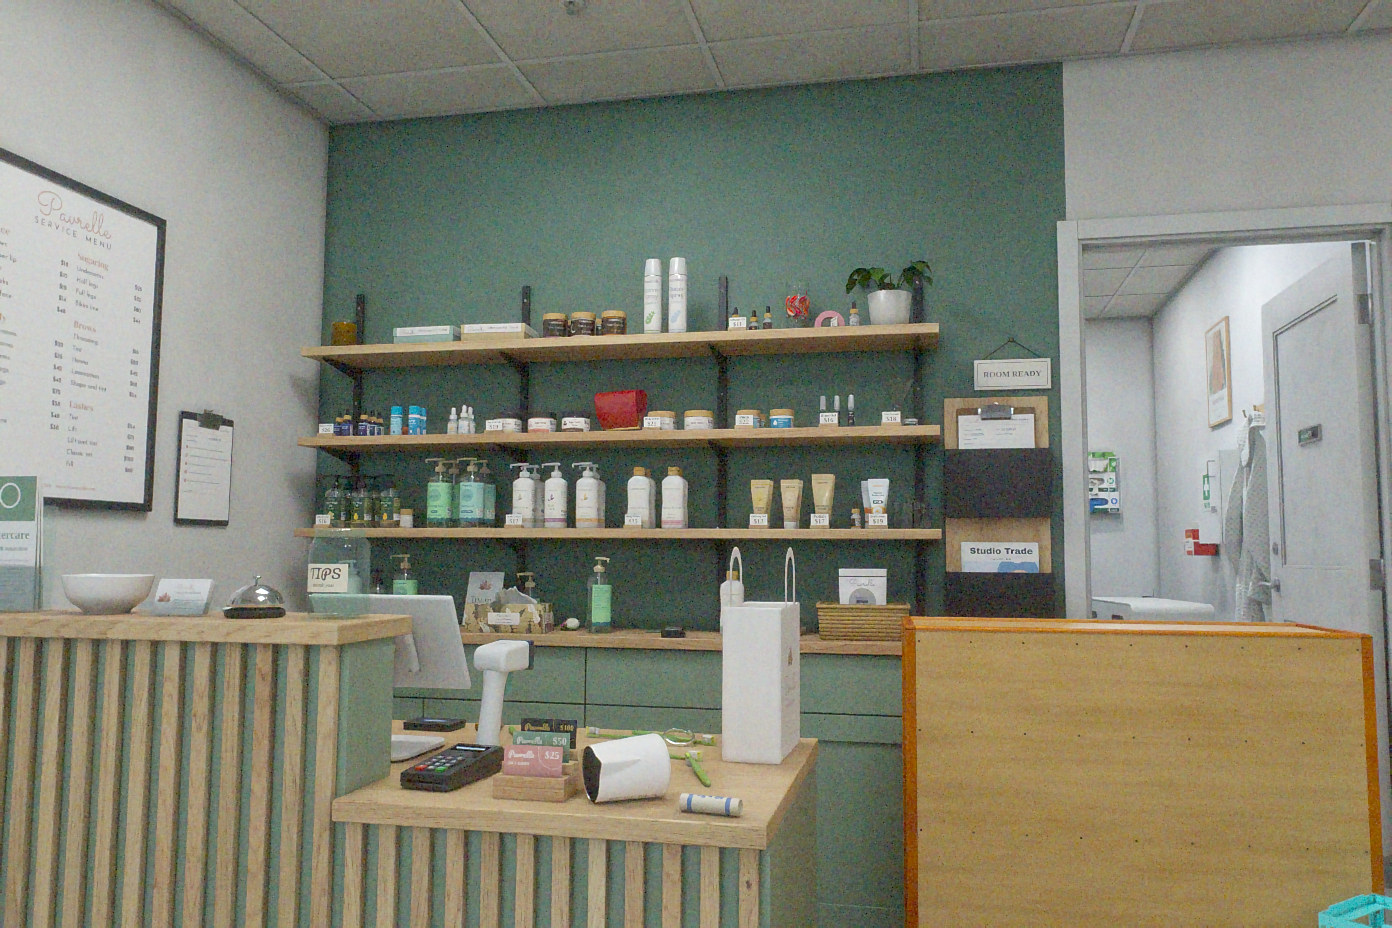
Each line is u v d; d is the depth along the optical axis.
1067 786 2.103
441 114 3.614
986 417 3.131
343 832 1.466
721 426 3.310
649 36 3.069
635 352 3.281
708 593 3.291
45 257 2.497
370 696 1.541
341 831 1.466
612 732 1.989
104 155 2.695
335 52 3.180
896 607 2.896
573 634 3.067
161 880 1.501
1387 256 2.962
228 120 3.178
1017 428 3.111
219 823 1.489
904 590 3.165
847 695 2.850
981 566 3.092
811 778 1.823
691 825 1.334
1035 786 2.113
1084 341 3.158
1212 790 2.059
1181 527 5.906
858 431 2.978
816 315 3.292
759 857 1.337
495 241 3.545
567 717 3.011
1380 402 2.992
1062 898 2.088
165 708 1.522
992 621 2.455
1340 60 3.030
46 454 2.494
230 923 1.477
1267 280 4.380
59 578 2.540
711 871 1.338
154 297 2.846
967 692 2.150
